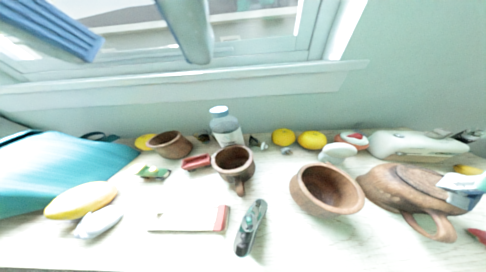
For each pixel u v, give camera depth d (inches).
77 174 9.53
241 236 4.76
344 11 8.58
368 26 7.84
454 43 8.56
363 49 8.89
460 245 5.88
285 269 5.60
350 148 8.59
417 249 5.86
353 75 10.48
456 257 5.56
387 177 6.66
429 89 11.56
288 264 5.73
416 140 9.16
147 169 10.23
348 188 6.39
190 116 14.74
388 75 10.47
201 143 15.26
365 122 15.48
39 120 15.48
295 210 7.75
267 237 6.66
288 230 6.87
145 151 14.58
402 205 6.24
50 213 6.85
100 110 14.01
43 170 8.33
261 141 14.73
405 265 5.45
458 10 7.22
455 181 4.10
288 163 11.30
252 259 5.96
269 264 5.77
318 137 11.23
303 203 6.52
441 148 8.57
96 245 6.88
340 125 15.99
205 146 14.63
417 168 6.55
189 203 8.63
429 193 5.40
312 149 12.05
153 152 14.29
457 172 9.16
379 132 10.73
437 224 5.06
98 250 6.67
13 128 15.00
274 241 6.49
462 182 3.89
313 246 6.21
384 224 6.80
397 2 6.97
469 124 15.70
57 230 7.69
